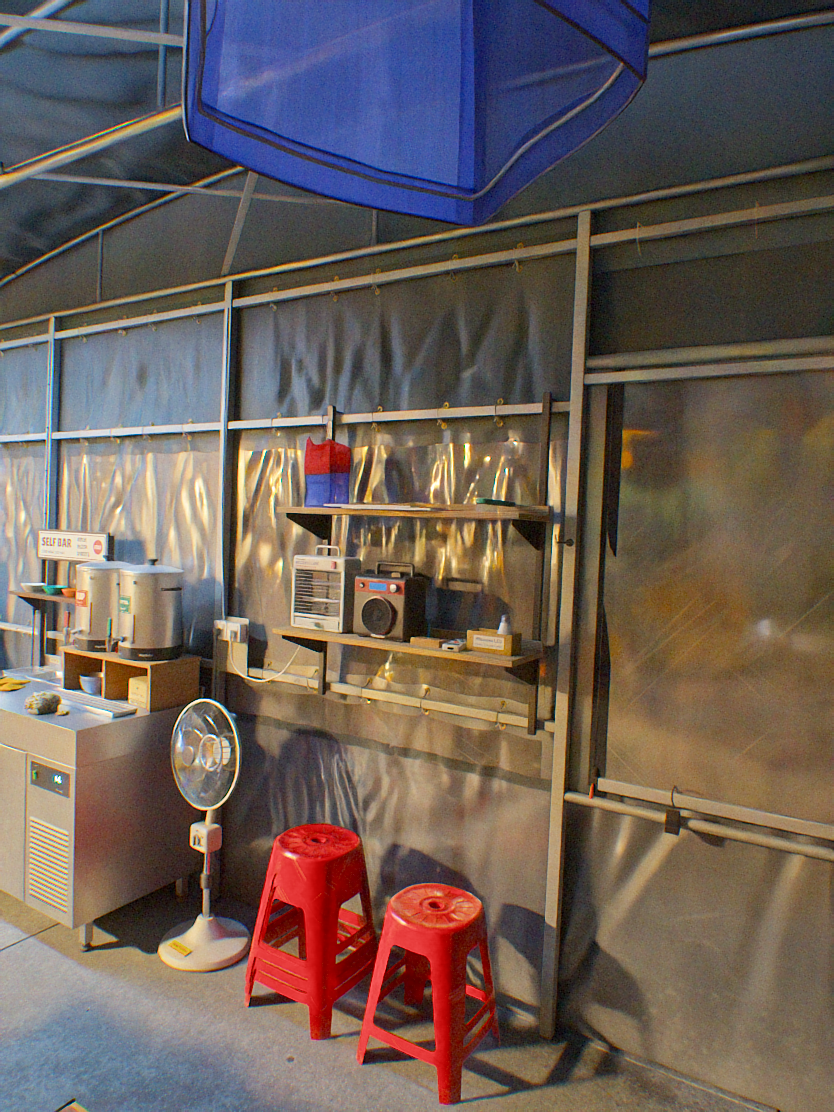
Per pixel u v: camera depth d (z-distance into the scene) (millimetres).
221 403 3034
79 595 3056
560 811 2280
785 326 2003
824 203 1896
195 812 3056
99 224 3427
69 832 2587
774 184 2010
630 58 288
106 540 3315
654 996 2206
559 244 2275
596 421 2253
